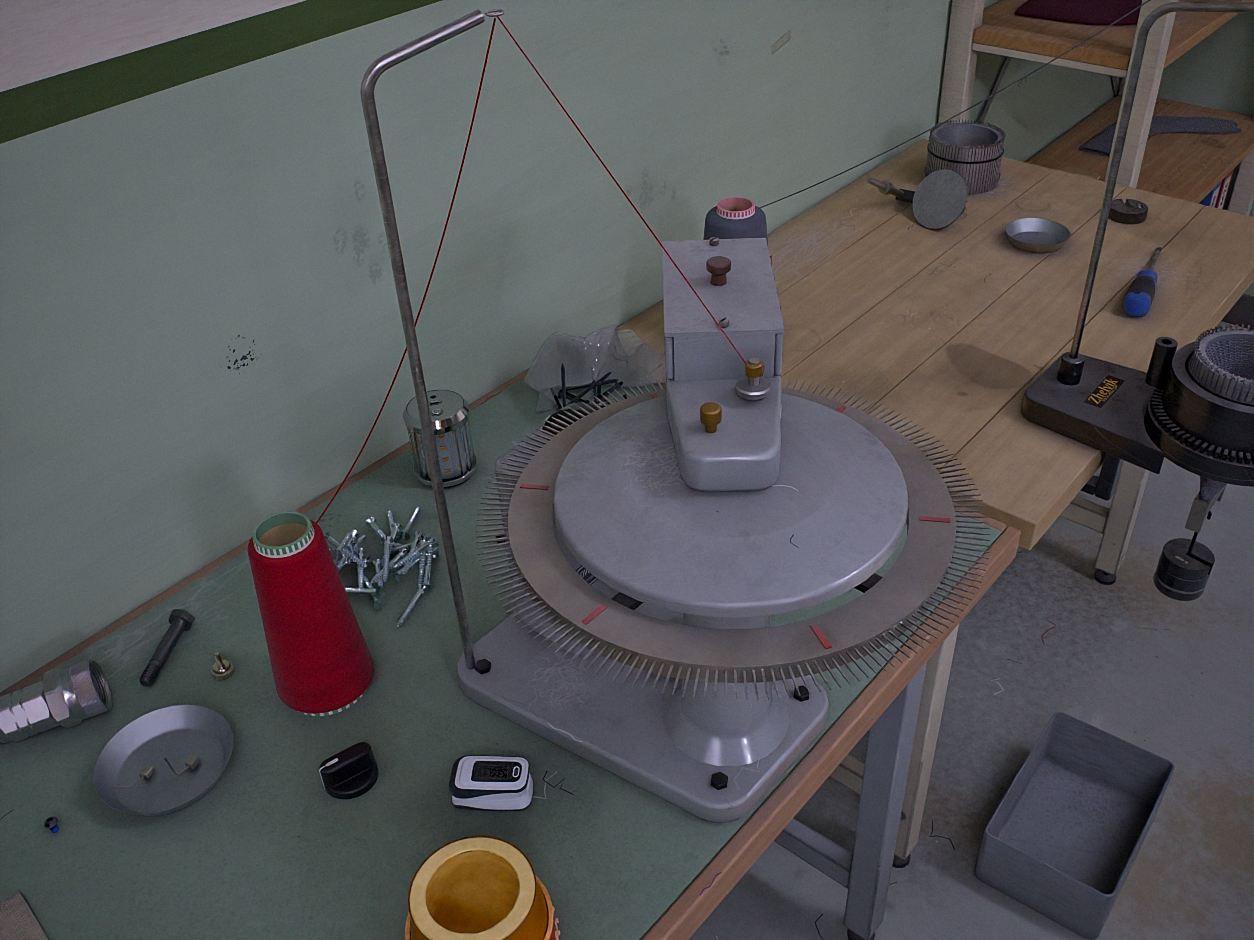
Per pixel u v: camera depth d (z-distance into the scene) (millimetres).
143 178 922
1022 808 1699
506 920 690
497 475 893
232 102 958
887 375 1360
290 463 1154
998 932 1544
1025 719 1838
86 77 857
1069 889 1497
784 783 871
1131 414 1221
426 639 1014
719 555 688
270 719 947
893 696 970
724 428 733
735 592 670
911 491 769
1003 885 1578
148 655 1013
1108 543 2027
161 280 969
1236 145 2382
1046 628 1998
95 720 954
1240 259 1555
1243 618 1993
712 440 723
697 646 663
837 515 712
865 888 1451
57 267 895
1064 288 1511
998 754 1785
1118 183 1822
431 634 1018
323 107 1028
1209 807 1685
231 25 931
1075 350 1253
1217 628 1977
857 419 840
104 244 918
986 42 1857
